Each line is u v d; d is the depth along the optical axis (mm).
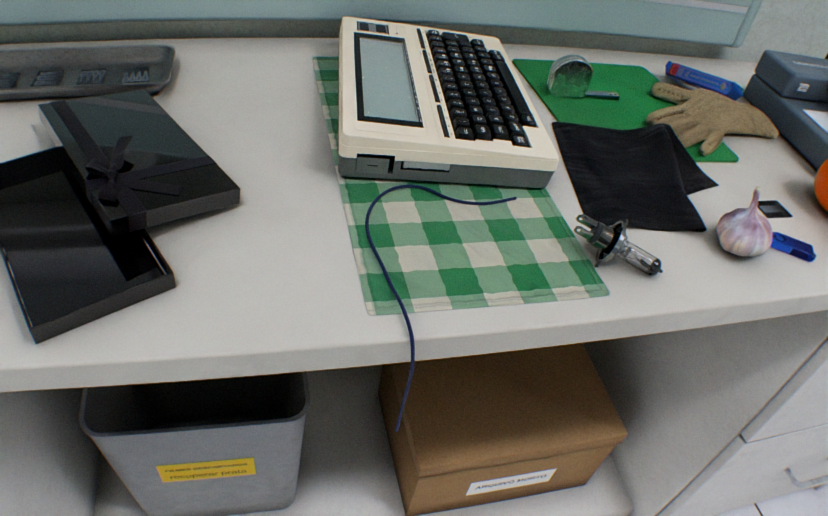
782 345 748
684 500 956
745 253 547
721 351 862
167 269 445
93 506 958
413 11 801
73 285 435
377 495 1058
